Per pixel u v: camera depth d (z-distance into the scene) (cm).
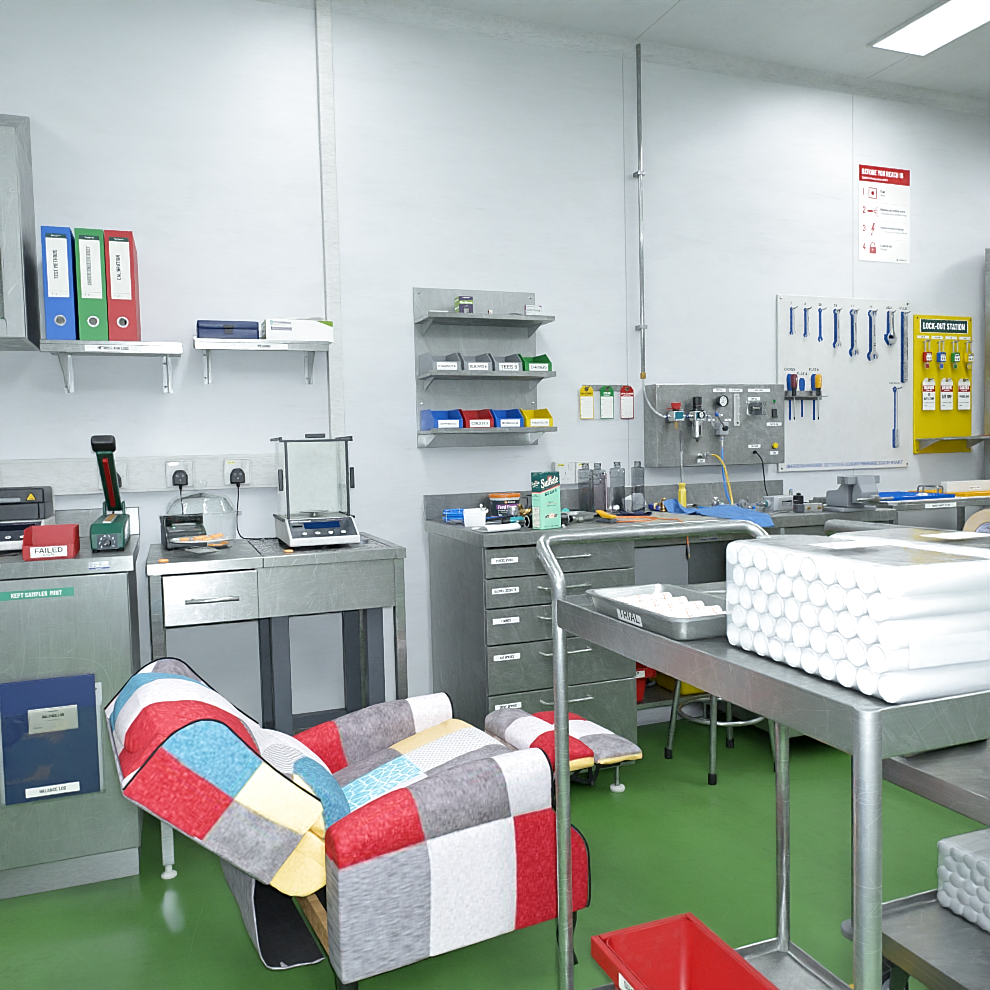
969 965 156.7
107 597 220.8
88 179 272.0
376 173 304.4
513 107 321.7
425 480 315.7
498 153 320.3
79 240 245.1
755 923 202.1
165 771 146.3
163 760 146.1
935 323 398.8
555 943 195.9
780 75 362.5
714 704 286.3
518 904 176.3
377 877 161.7
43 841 218.0
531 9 307.9
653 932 148.5
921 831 247.3
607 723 271.9
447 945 169.2
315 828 167.0
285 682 246.8
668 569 354.5
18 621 213.8
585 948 193.7
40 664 216.0
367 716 213.6
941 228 399.2
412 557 315.2
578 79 330.6
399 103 306.3
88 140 271.5
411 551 315.0
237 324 275.7
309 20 294.0
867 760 79.4
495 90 318.9
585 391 336.1
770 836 246.4
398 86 305.9
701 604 131.8
